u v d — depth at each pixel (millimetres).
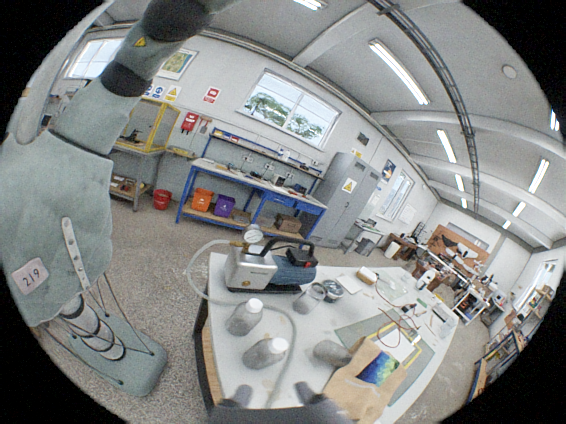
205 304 582
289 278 468
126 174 1932
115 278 779
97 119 129
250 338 299
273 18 1004
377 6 344
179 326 764
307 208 2441
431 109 1561
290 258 492
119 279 798
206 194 2249
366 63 1418
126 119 191
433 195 5066
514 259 1726
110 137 175
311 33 1185
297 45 1535
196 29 98
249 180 2015
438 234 4972
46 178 61
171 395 247
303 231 3065
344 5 545
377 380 197
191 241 1731
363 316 501
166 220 1845
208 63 1626
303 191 2769
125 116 182
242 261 394
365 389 170
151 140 1406
